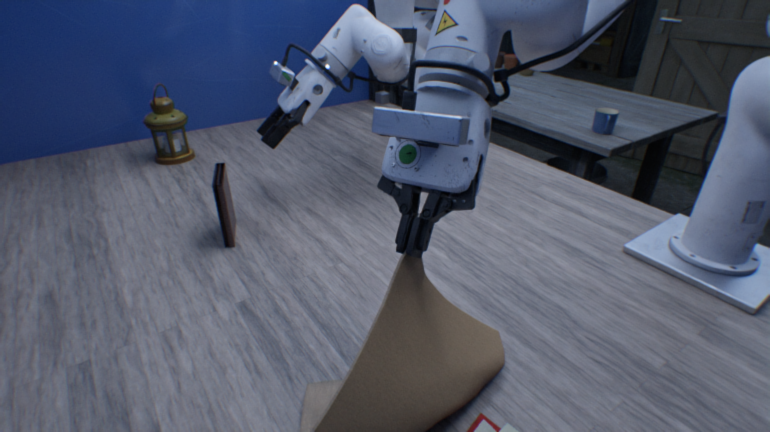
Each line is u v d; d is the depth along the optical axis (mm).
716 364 549
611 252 762
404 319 433
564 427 473
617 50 5916
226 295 656
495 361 517
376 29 791
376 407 381
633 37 5745
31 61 1026
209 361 547
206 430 467
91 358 550
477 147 429
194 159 1109
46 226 823
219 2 1200
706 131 3094
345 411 360
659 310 634
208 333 589
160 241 782
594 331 597
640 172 2158
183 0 1150
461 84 452
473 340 520
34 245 768
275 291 665
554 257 748
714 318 621
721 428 473
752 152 617
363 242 784
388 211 883
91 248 761
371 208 893
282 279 690
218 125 1334
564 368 542
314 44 1403
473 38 434
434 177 438
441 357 463
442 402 439
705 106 3047
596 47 6225
